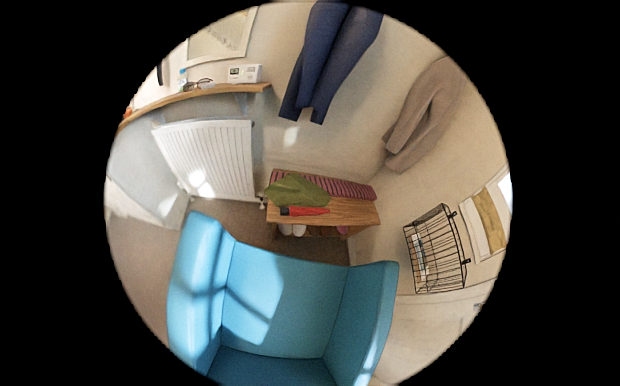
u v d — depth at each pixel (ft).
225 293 0.883
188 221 0.588
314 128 1.640
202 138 1.194
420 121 1.038
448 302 0.499
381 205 2.419
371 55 0.577
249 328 0.726
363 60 0.669
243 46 0.418
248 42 0.397
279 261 1.237
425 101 0.724
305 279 1.195
